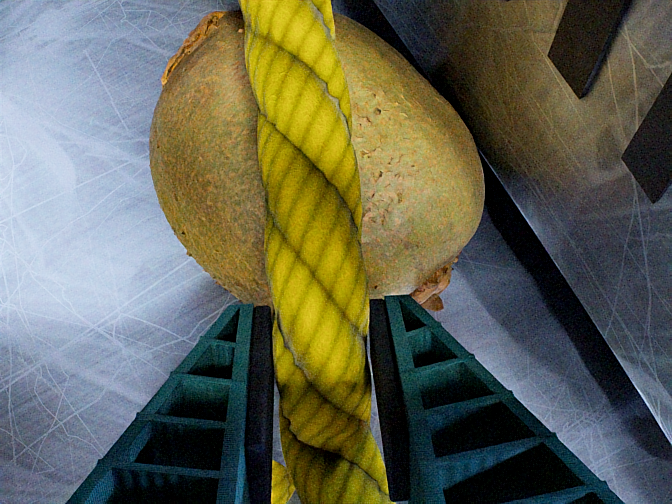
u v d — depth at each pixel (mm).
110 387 194
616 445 191
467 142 171
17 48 216
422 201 162
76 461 189
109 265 201
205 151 164
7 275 200
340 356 123
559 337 197
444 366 115
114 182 206
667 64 113
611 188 141
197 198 168
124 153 208
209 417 117
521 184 170
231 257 170
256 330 129
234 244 167
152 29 217
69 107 211
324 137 123
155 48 216
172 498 98
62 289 199
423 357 125
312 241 121
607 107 131
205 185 166
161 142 171
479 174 172
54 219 204
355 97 161
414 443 100
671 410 158
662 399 159
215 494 97
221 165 163
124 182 206
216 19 174
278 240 123
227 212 165
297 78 125
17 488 187
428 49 177
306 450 129
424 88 169
